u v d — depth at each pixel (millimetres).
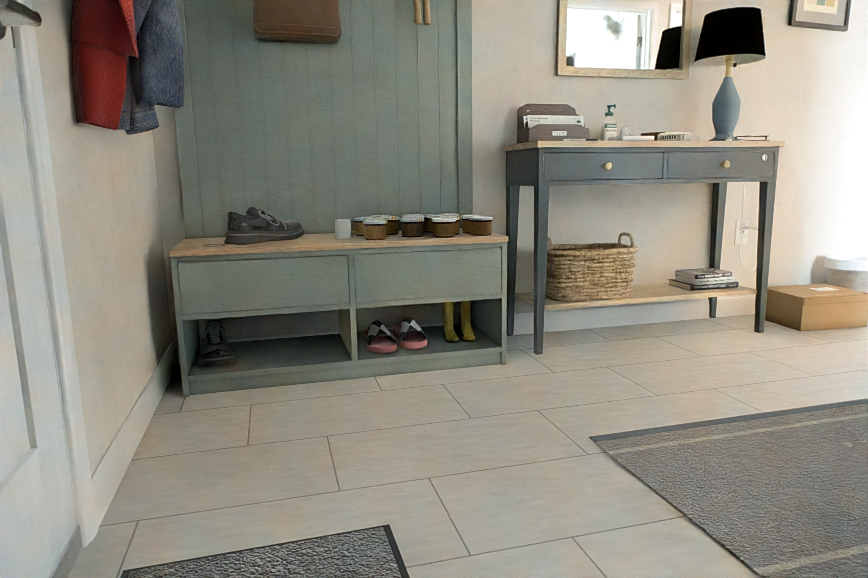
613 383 2020
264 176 2271
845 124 2947
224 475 1432
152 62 1476
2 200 915
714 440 1568
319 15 2119
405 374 2144
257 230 2032
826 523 1192
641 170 2334
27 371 964
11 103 968
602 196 2668
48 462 1026
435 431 1661
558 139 2415
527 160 2314
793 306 2669
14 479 894
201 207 2231
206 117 2185
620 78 2597
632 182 2332
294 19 2096
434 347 2230
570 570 1069
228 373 1977
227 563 1088
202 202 2229
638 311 2799
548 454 1514
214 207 2243
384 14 2287
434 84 2380
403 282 2081
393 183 2402
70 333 1126
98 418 1319
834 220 3027
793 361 2226
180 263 1883
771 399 1858
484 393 1945
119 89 1313
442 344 2268
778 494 1301
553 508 1269
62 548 1064
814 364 2188
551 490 1341
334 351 2197
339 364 2070
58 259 1090
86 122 1344
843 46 2869
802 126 2883
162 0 1479
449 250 2106
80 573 1081
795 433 1603
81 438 1152
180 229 2238
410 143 2394
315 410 1824
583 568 1074
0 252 921
